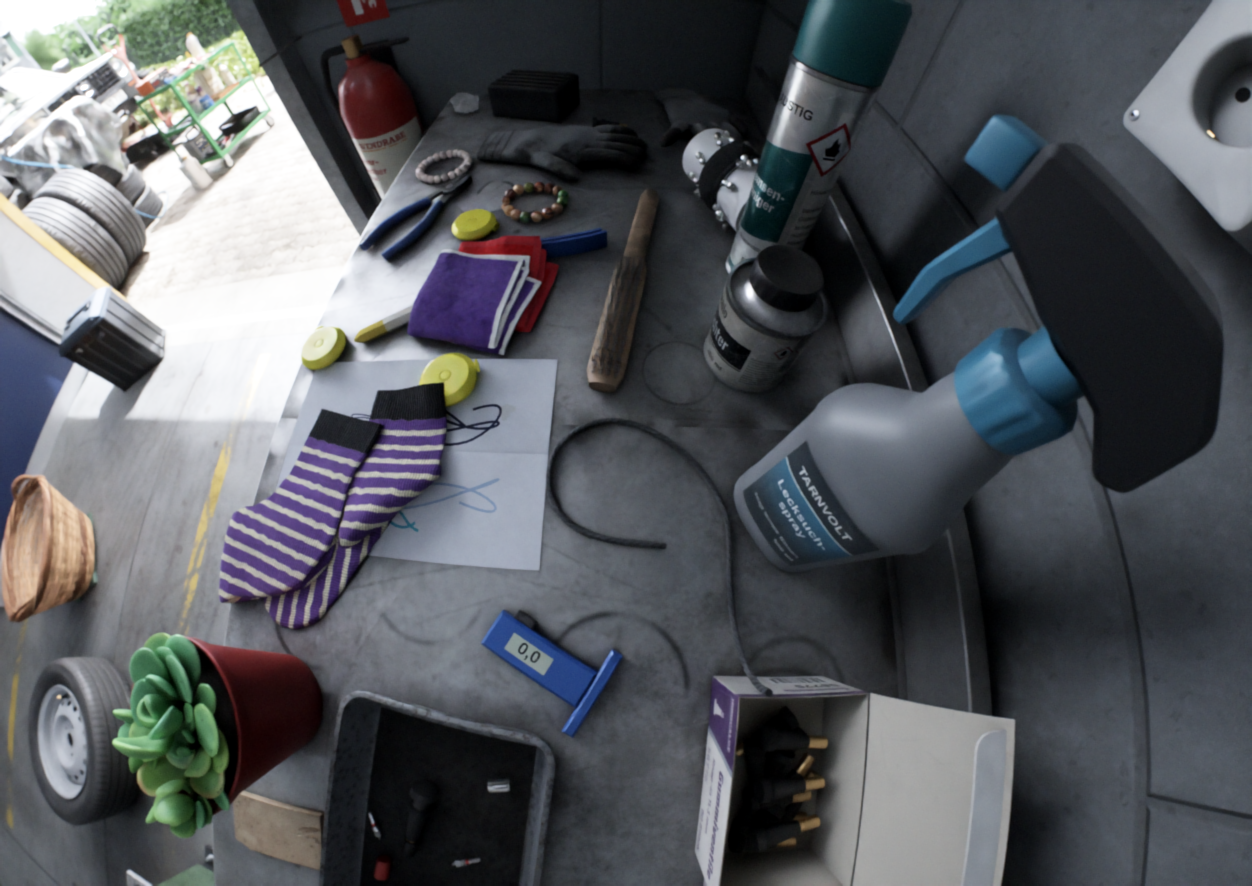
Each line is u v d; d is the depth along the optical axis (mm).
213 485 1107
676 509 265
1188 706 63
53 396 1120
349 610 230
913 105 233
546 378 304
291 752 166
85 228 1158
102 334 1027
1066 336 61
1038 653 147
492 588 241
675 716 212
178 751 105
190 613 919
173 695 115
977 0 140
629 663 225
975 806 90
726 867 158
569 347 317
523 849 173
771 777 180
